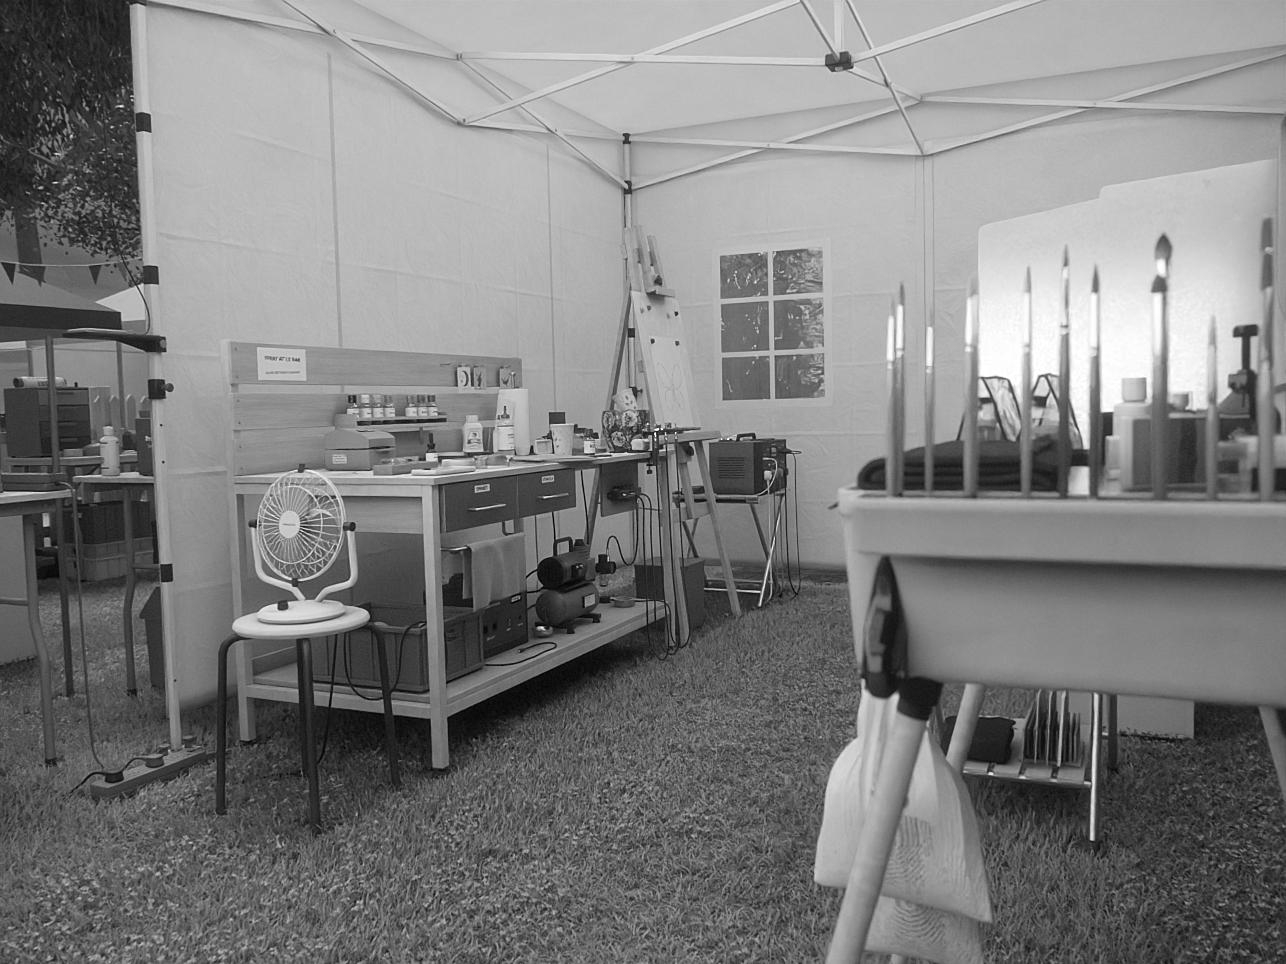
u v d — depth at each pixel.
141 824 2.409
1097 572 0.788
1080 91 4.682
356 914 1.936
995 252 1.503
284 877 2.109
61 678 3.753
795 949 1.791
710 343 5.456
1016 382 1.480
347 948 1.837
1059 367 0.773
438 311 4.104
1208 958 1.733
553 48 4.468
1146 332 1.416
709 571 5.883
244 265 3.212
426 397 3.684
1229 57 4.438
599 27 4.439
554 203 4.909
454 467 2.897
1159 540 0.708
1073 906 1.942
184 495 3.015
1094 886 2.020
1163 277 0.714
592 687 3.505
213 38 3.097
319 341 3.511
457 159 4.211
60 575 3.521
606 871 2.144
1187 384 1.392
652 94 5.218
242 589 2.947
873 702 1.146
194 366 3.045
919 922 1.242
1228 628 0.758
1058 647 0.808
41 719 3.327
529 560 4.722
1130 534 0.715
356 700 2.799
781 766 2.741
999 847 2.194
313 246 3.482
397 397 3.540
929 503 0.766
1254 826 2.247
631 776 2.657
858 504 0.787
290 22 3.351
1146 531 0.711
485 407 4.016
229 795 2.623
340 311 3.601
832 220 5.156
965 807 1.096
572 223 5.065
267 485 2.874
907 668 0.856
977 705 1.495
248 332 3.228
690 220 5.455
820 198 5.173
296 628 2.382
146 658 4.097
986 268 1.506
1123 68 4.605
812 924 1.880
